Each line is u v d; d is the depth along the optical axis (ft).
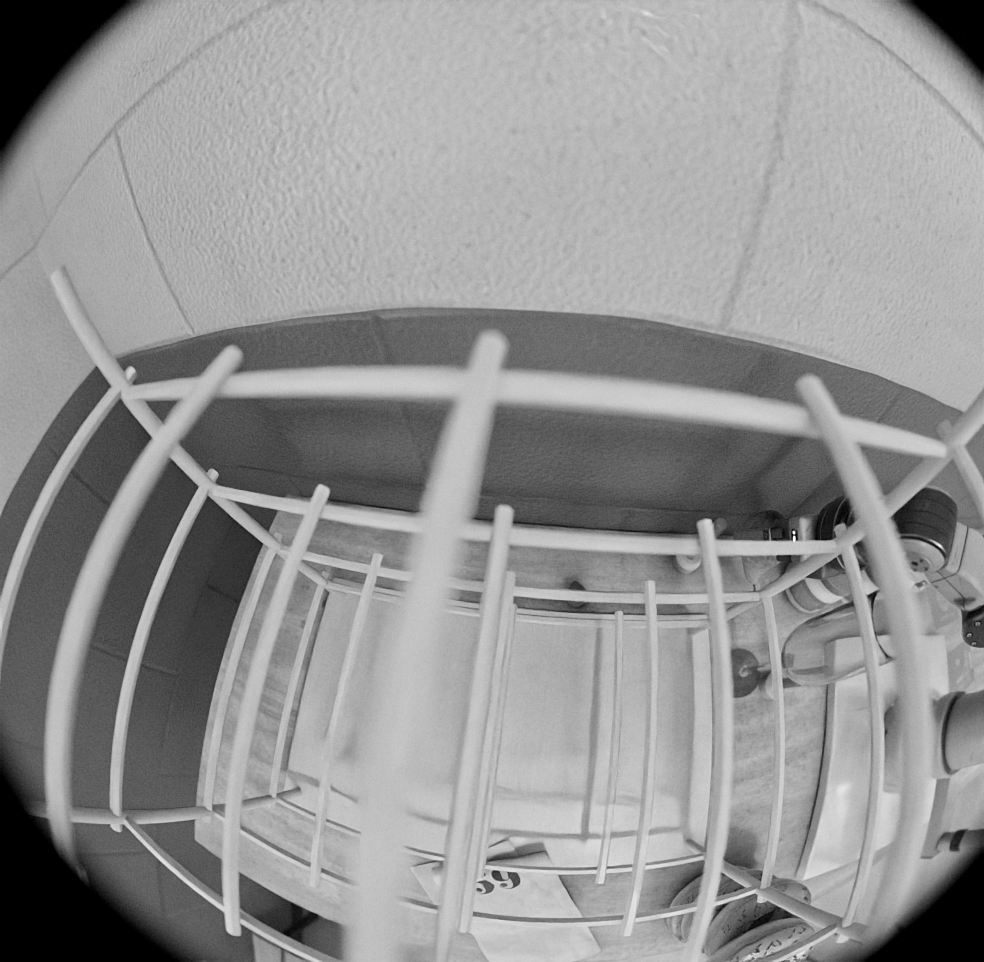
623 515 1.281
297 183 0.450
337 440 1.096
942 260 0.303
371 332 0.745
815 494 1.049
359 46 0.251
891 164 0.230
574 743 0.862
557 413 0.902
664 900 0.455
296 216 0.507
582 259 0.574
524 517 1.367
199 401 0.272
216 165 0.373
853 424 0.264
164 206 0.405
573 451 1.017
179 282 0.590
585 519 1.331
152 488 1.276
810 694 0.859
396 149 0.421
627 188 0.454
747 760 0.759
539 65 0.300
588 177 0.449
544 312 0.675
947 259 0.292
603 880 0.462
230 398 0.966
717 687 0.355
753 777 0.712
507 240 0.559
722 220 0.460
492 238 0.558
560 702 0.949
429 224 0.539
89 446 0.834
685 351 0.699
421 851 0.537
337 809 0.669
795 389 0.714
